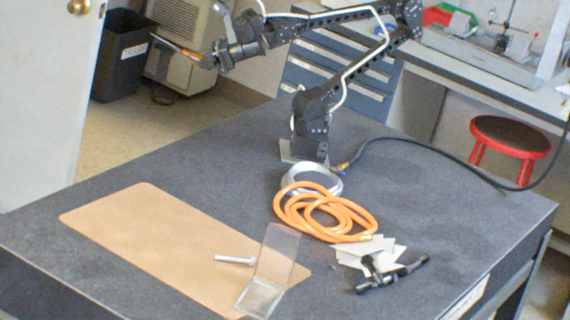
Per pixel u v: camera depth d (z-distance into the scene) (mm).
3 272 2611
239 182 3163
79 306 2520
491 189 3529
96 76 5737
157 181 3053
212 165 3215
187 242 2807
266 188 3170
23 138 4428
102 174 3012
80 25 4148
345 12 3196
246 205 3054
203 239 2839
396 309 2767
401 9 3292
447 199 3389
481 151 5127
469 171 3611
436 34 4941
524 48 4797
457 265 3039
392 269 2937
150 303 2537
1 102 4445
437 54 4916
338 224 3084
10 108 4427
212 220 2935
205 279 2678
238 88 6197
